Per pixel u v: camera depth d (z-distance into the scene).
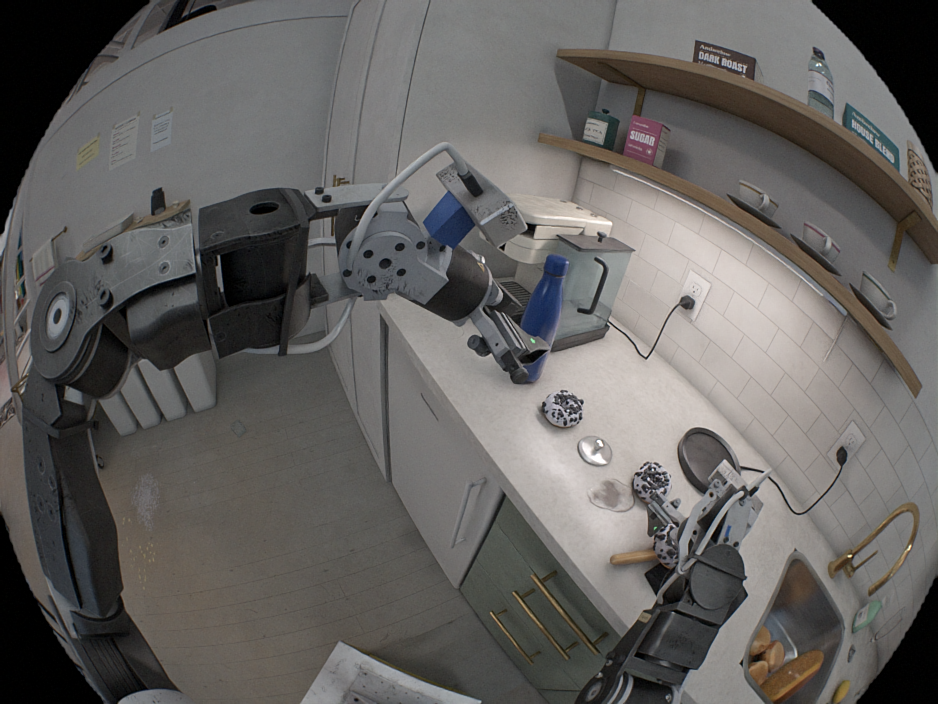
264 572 0.994
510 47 0.546
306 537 1.176
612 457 0.595
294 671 0.713
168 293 0.100
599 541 0.462
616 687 0.163
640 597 0.388
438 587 1.146
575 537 0.465
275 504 1.243
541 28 0.520
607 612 0.385
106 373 0.094
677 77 0.414
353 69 0.802
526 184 0.886
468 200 0.202
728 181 0.561
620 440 0.631
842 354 0.406
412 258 0.203
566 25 0.526
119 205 0.761
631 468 0.581
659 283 0.838
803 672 0.159
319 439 1.564
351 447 1.573
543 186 0.918
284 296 0.160
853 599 0.244
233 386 1.673
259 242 0.130
